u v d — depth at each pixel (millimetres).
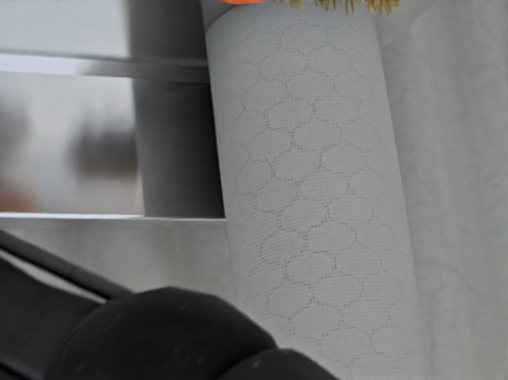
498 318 1077
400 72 1098
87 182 896
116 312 134
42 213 876
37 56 901
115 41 895
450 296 1046
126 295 144
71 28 870
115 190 902
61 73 912
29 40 878
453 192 1097
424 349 831
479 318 1073
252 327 136
